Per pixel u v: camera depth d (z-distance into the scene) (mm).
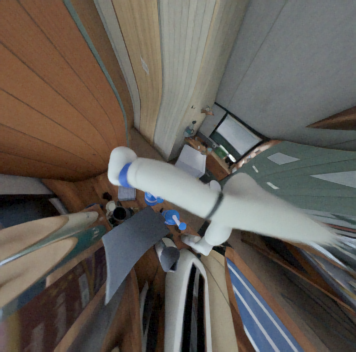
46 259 218
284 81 723
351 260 1320
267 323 308
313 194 838
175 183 114
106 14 1196
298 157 747
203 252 294
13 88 273
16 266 214
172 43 766
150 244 256
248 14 728
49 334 197
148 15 829
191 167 1116
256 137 1046
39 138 327
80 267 236
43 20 252
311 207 898
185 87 805
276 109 800
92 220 311
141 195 635
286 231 75
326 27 631
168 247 337
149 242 259
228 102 1007
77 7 415
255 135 1043
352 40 626
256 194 85
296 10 649
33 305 198
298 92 724
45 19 253
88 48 275
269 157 824
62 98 290
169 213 490
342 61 650
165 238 480
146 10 830
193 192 105
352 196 781
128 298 280
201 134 1823
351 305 1068
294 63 687
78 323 258
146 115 1615
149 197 501
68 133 334
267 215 73
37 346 191
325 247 1356
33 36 254
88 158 424
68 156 381
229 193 131
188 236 494
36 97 283
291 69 697
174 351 264
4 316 254
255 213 76
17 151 338
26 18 248
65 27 260
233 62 818
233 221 95
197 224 1540
